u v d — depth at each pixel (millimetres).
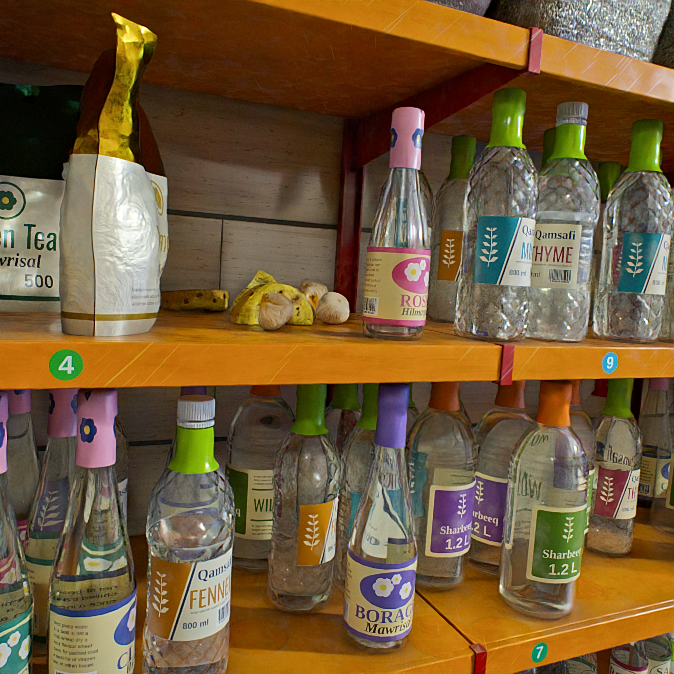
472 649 647
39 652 600
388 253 589
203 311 812
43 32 645
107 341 466
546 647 683
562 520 697
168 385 484
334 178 948
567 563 705
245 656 613
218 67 724
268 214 913
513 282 639
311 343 534
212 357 496
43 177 662
